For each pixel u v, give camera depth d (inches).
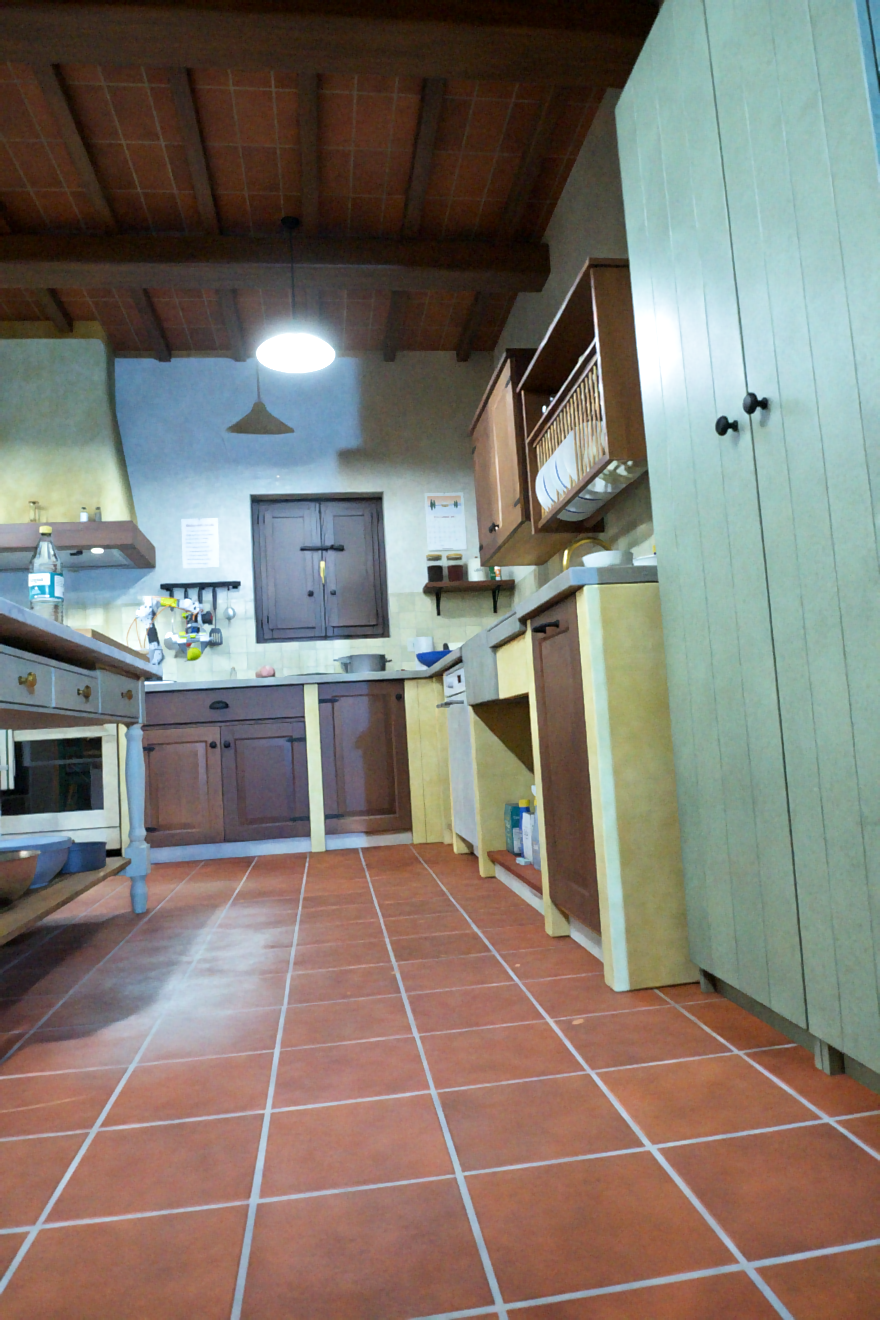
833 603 45.86
